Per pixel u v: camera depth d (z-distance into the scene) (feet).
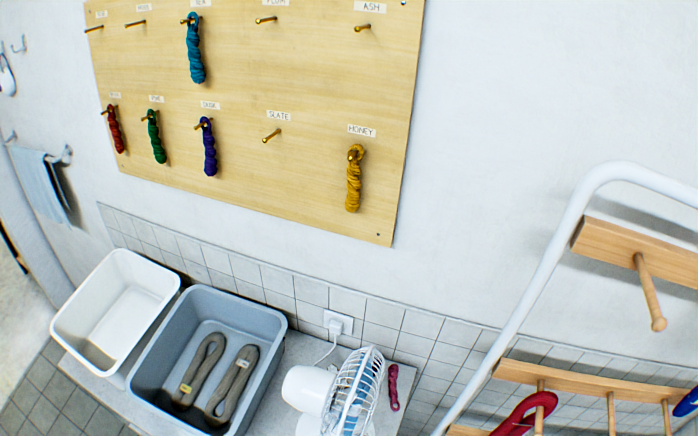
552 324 2.749
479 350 3.200
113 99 2.690
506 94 1.842
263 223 3.084
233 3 1.909
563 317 2.664
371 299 3.191
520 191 2.166
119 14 2.138
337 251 3.002
